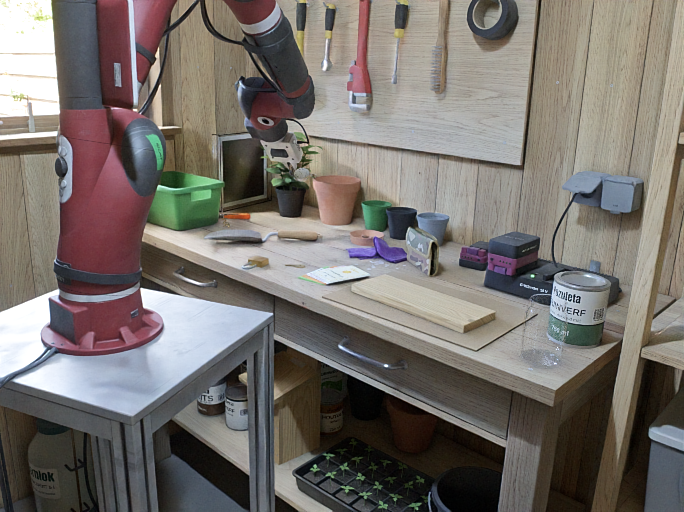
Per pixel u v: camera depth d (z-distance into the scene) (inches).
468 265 62.63
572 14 58.10
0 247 70.06
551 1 59.22
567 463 67.55
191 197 79.83
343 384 85.47
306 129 83.94
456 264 63.89
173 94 81.60
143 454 35.80
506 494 45.96
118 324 42.08
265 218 79.98
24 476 78.00
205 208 74.28
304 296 54.47
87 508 73.37
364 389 79.51
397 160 75.85
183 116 83.40
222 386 80.62
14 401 37.60
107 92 38.65
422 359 49.24
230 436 77.00
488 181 67.80
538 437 43.15
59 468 71.34
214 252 65.26
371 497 64.19
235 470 86.24
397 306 51.25
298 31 79.17
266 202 89.01
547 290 53.05
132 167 40.30
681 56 38.45
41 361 39.12
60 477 71.68
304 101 57.87
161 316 47.29
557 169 62.13
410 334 46.96
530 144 63.61
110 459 59.13
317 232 74.19
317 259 64.05
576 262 62.61
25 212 71.34
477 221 69.72
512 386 41.54
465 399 47.05
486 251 63.38
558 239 63.48
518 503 45.35
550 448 44.48
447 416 48.68
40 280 74.25
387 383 52.40
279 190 79.66
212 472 85.62
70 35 37.23
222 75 86.35
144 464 35.99
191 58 82.30
